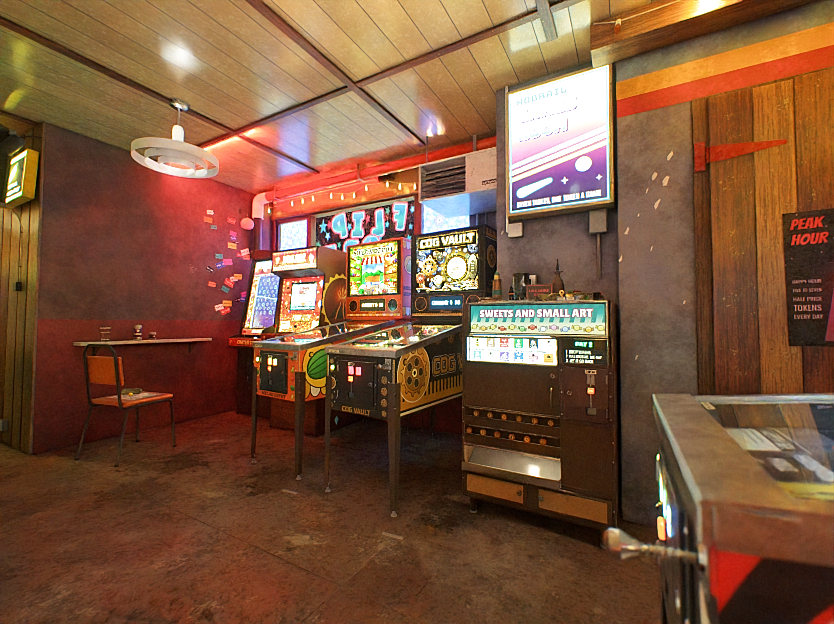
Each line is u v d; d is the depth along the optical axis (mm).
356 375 2261
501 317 2047
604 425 1783
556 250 2430
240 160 3843
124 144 3506
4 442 3325
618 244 2254
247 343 4154
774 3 1757
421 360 2336
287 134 3305
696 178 1944
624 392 2082
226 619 1361
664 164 2025
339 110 2927
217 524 1998
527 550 1782
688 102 1981
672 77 2019
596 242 2314
